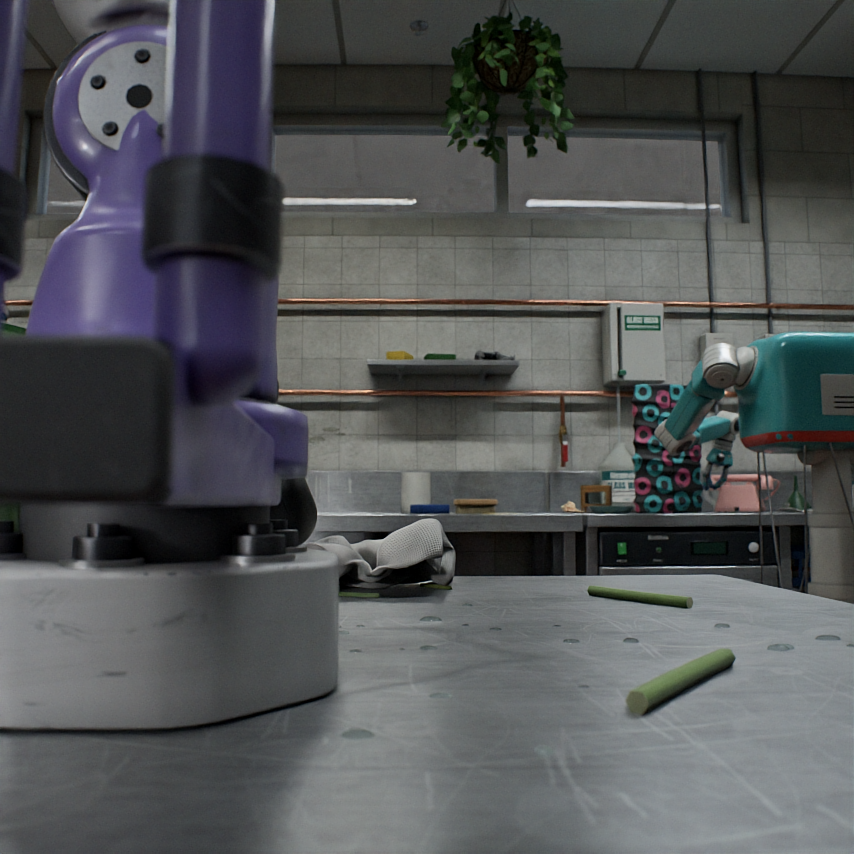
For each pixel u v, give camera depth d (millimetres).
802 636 374
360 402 2995
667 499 2458
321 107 3115
